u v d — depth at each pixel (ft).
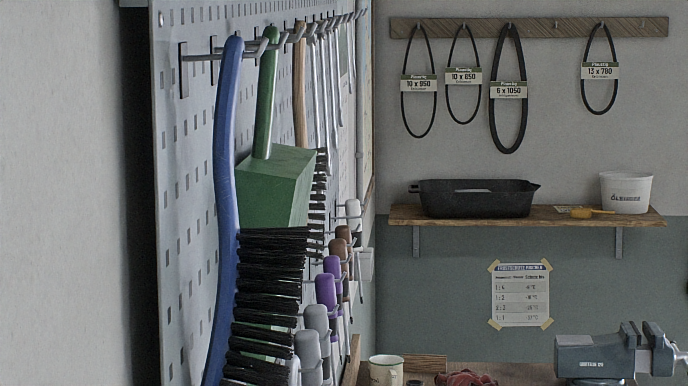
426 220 14.044
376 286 15.316
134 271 2.835
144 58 2.927
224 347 2.994
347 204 7.624
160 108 2.706
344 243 6.404
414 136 14.810
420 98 14.910
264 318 2.983
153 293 3.030
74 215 2.355
